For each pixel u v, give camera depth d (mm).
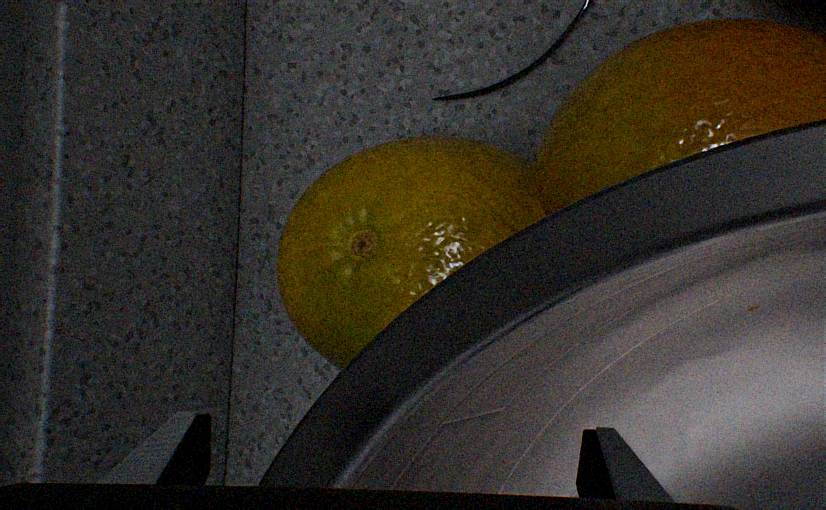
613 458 156
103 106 304
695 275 182
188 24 331
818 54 209
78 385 298
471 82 312
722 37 212
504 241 161
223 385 346
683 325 214
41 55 296
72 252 295
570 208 155
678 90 204
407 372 168
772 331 224
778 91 201
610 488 149
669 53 212
